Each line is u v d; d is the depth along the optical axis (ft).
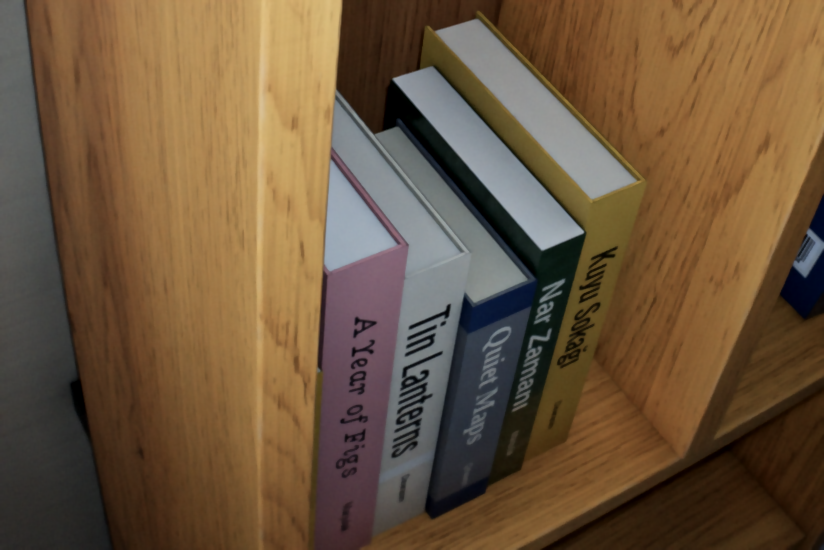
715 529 3.589
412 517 2.198
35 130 2.155
